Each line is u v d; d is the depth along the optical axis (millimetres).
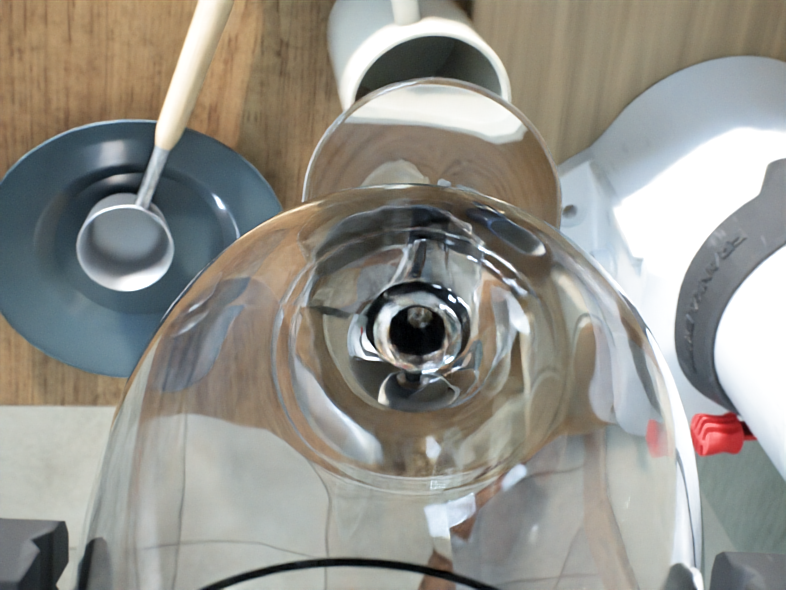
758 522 976
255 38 576
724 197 547
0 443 1793
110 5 556
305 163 615
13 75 566
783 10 605
